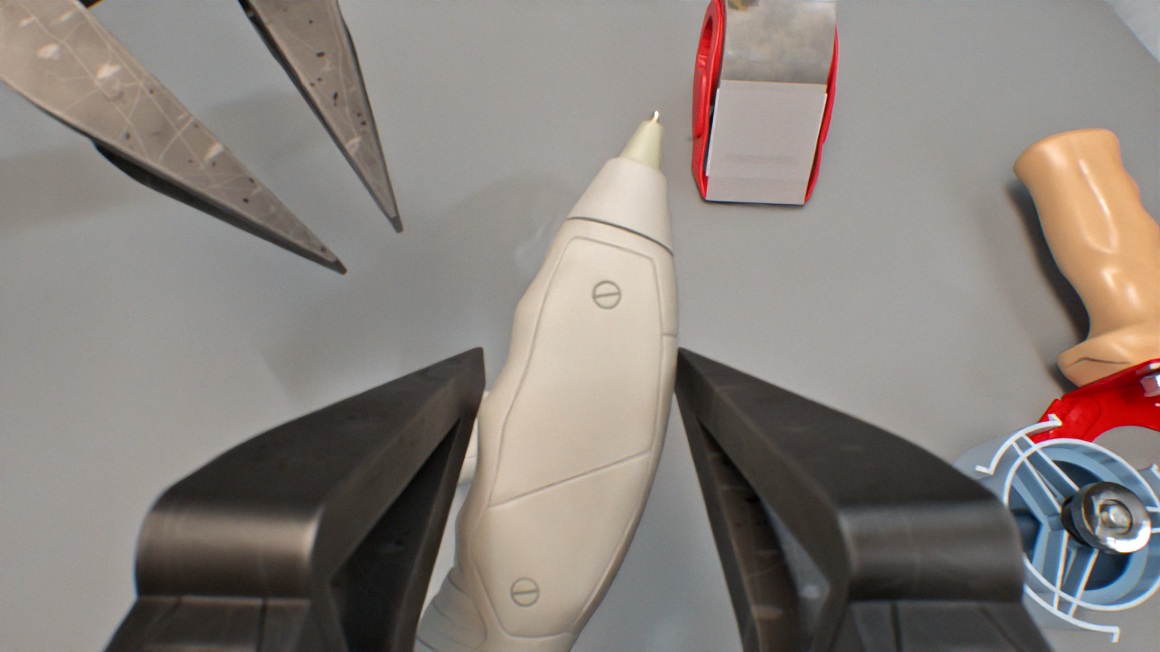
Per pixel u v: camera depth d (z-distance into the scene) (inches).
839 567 2.81
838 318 12.46
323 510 2.83
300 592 2.75
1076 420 11.56
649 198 5.22
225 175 4.90
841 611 2.81
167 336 12.28
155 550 2.74
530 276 12.77
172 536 2.75
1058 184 11.96
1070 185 11.83
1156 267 11.02
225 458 3.24
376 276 12.76
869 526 2.77
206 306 12.52
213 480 3.01
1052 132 14.12
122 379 11.96
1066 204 11.78
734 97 12.25
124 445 11.50
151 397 11.84
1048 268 12.87
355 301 12.56
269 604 2.75
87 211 13.31
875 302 12.58
